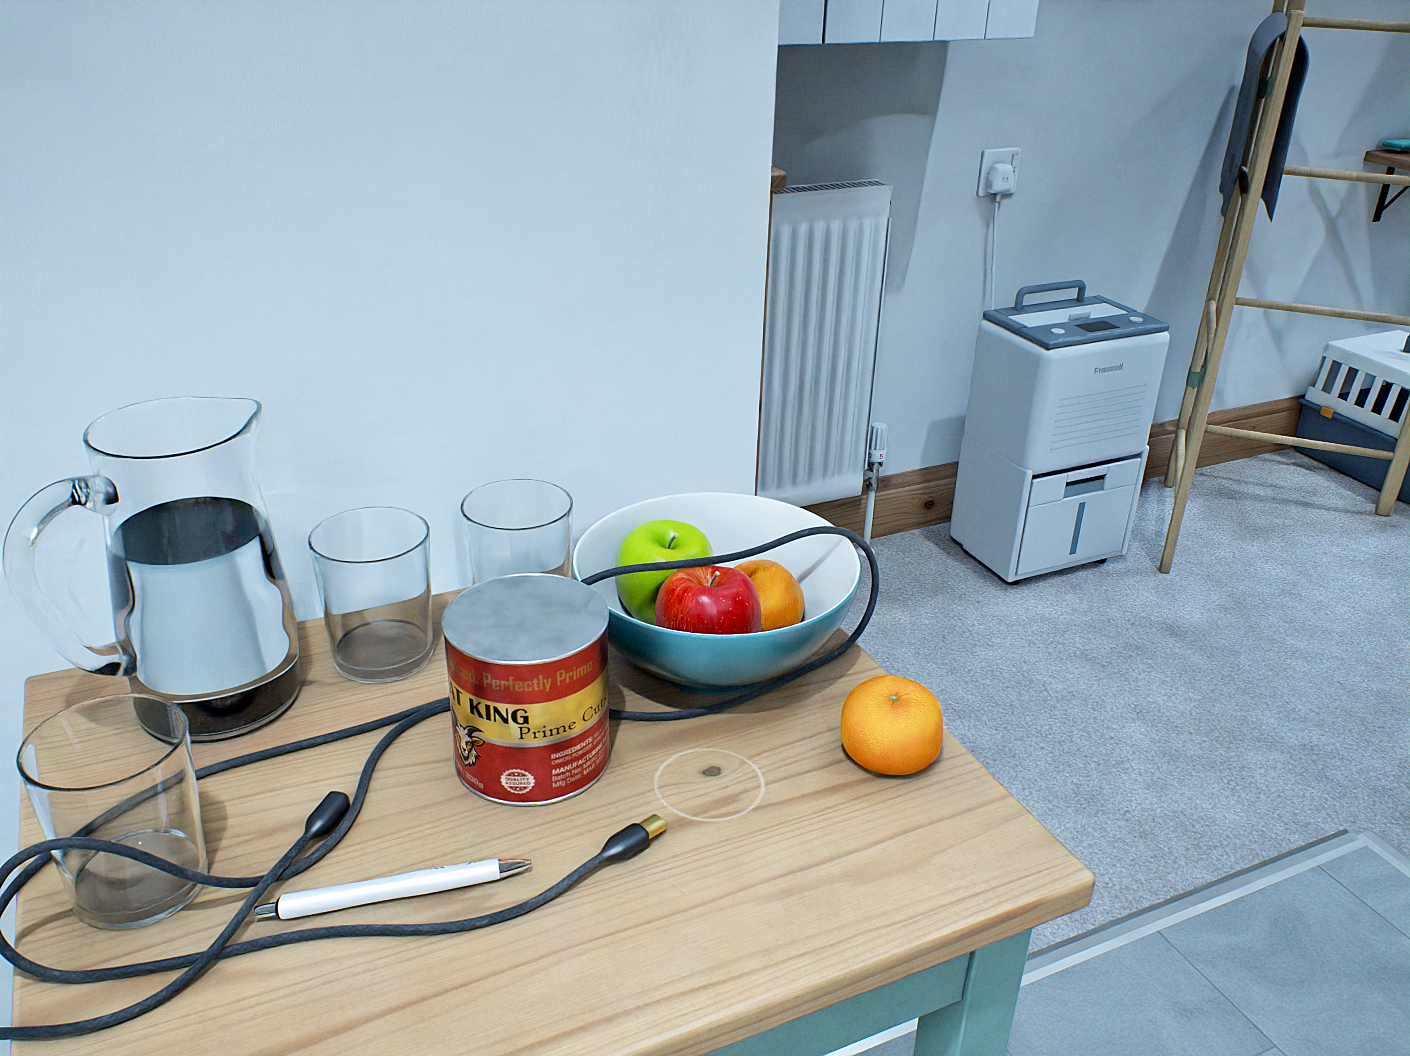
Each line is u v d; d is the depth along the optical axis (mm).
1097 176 2393
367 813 684
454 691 679
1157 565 2470
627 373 911
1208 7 2328
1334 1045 1447
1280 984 1526
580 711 678
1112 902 1642
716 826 682
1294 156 2601
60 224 706
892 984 658
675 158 851
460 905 625
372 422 841
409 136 768
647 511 861
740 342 942
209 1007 565
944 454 2545
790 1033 637
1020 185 2322
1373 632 2266
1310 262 2771
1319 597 2375
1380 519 2681
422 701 777
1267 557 2513
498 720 665
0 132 673
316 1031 555
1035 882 650
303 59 722
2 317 714
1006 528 2319
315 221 766
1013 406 2233
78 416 756
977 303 2404
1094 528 2381
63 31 665
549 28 776
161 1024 556
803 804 700
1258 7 2380
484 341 850
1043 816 1791
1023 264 2411
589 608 694
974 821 692
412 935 606
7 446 746
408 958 593
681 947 604
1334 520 2671
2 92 665
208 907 619
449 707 767
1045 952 1559
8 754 833
